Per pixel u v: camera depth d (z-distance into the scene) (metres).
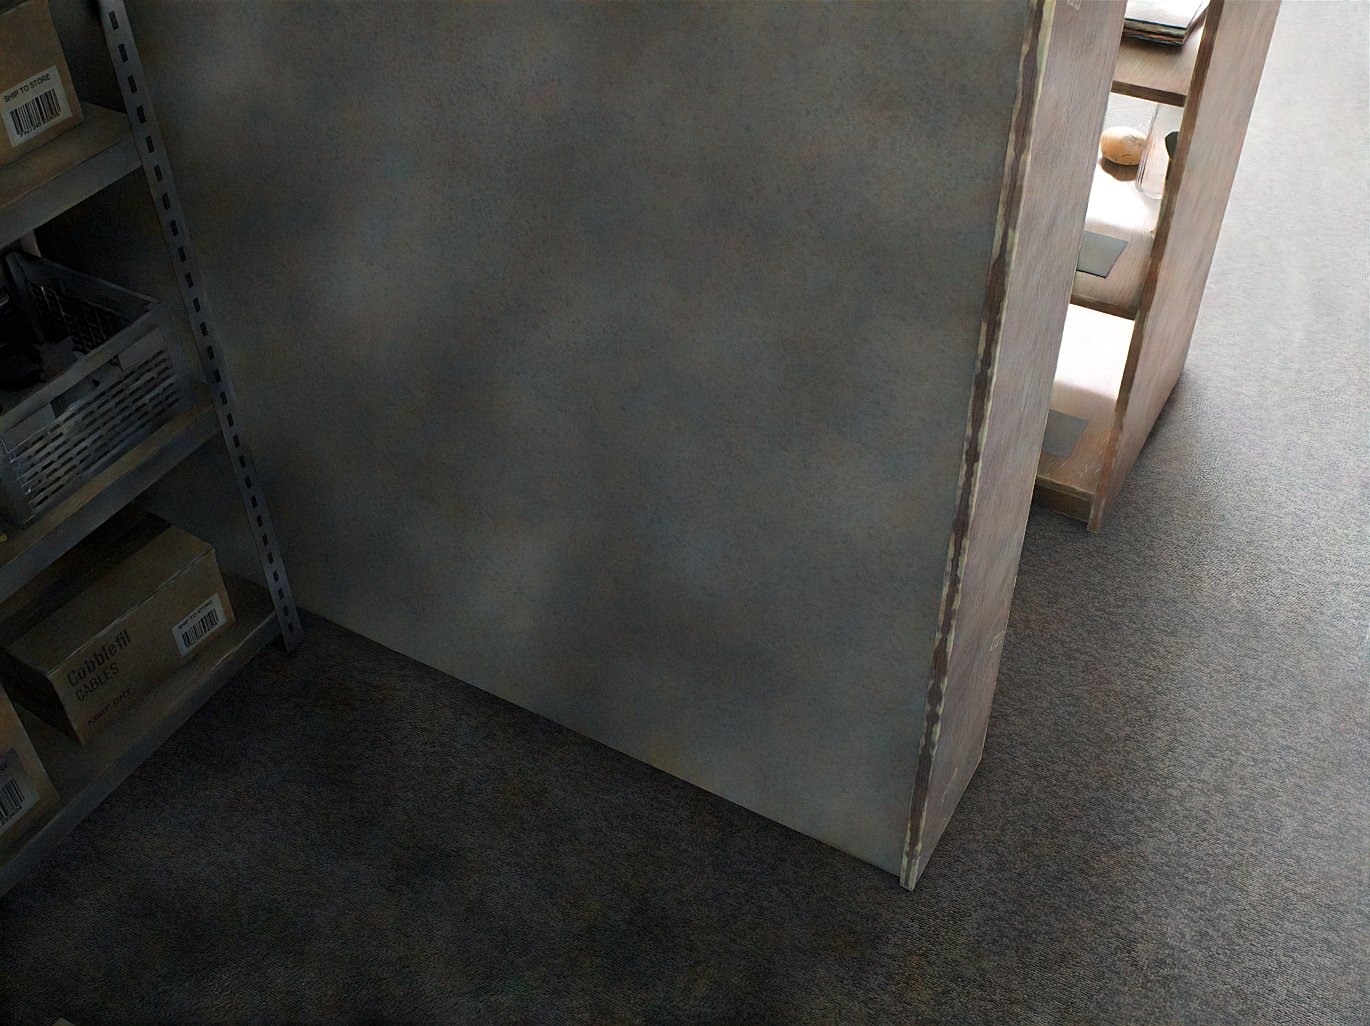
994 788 2.077
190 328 2.013
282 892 1.968
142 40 1.697
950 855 1.994
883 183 1.301
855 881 1.965
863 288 1.383
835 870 1.979
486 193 1.562
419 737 2.165
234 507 2.254
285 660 2.286
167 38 1.673
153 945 1.911
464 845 2.020
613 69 1.377
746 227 1.411
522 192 1.534
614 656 1.972
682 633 1.862
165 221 1.770
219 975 1.877
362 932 1.920
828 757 1.864
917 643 1.647
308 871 1.993
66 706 1.977
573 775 2.107
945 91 1.216
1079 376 2.670
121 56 1.633
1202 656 2.258
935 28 1.187
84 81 1.799
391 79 1.532
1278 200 3.281
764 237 1.407
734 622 1.794
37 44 1.618
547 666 2.073
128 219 1.931
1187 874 1.964
